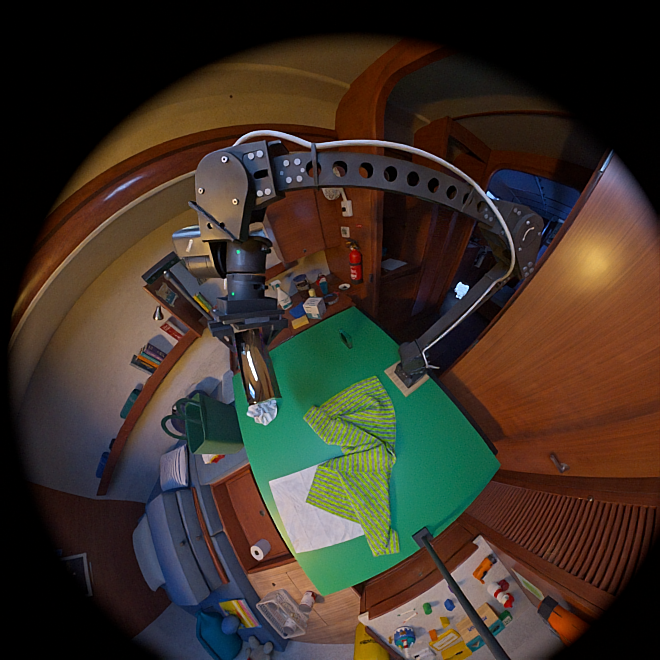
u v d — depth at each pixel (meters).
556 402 0.224
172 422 0.591
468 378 0.566
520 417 0.370
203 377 0.875
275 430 0.521
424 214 0.683
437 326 0.324
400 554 0.276
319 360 0.657
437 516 0.324
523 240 0.086
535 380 0.279
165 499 0.340
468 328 1.802
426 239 0.826
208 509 0.519
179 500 0.410
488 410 0.523
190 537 0.312
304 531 0.337
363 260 0.811
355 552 0.295
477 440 0.421
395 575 0.378
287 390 0.600
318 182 0.073
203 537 0.375
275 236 0.596
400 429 0.485
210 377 0.922
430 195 0.083
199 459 0.658
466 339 1.707
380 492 0.376
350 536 0.324
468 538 0.363
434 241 0.873
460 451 0.416
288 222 0.567
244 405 0.584
